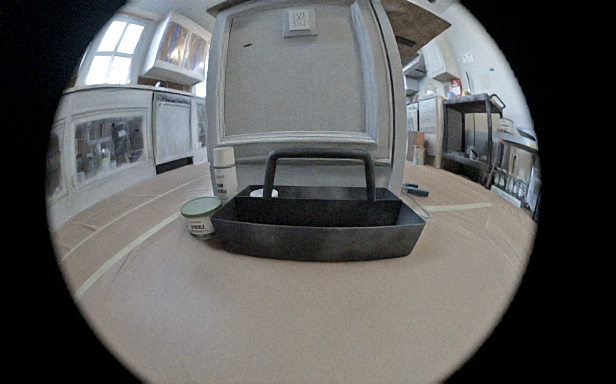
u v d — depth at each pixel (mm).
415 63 1343
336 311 164
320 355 100
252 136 466
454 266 165
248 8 294
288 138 442
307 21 303
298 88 404
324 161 468
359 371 66
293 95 413
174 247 278
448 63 793
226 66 405
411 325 104
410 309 131
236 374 66
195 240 317
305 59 369
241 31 351
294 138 439
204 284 201
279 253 267
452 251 205
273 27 337
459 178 845
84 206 321
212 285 202
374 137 398
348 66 355
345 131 421
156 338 69
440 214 372
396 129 379
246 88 424
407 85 1987
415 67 1464
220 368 69
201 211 313
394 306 147
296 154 305
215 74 410
